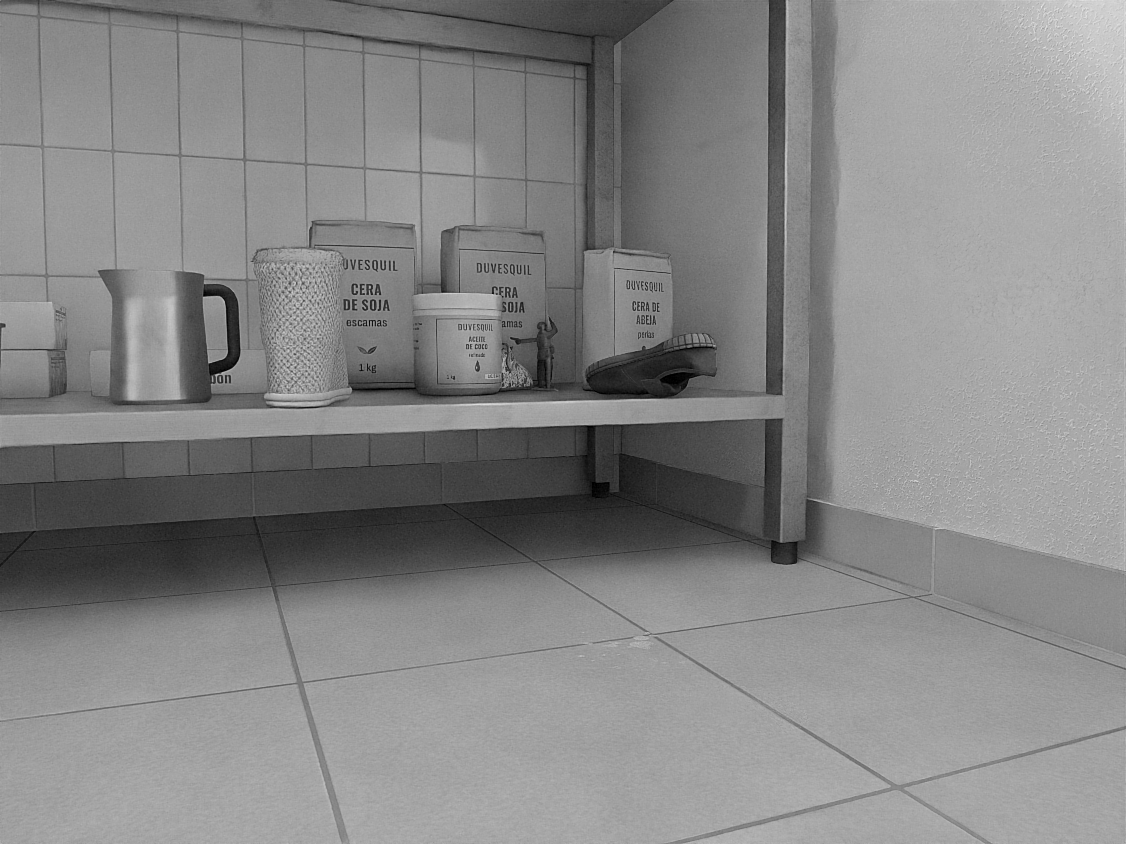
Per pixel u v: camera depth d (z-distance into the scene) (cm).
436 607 94.2
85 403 97.3
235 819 50.7
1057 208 83.3
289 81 146.7
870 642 81.9
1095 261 79.8
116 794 53.5
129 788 54.3
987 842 47.8
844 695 69.2
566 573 108.8
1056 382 84.0
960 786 54.2
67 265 136.0
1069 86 81.5
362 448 155.3
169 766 57.3
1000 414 90.3
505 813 51.5
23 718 64.7
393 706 67.5
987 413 91.8
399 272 133.2
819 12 114.7
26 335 109.3
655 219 158.8
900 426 103.7
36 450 136.0
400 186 154.9
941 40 95.7
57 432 80.0
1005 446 89.8
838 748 59.8
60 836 48.6
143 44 138.0
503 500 163.8
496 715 65.8
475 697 69.3
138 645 81.5
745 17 130.4
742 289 133.6
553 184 165.7
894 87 102.7
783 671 74.6
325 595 99.0
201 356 97.7
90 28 135.0
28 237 133.7
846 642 82.0
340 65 149.7
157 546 124.4
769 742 60.9
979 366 92.6
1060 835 48.3
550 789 54.4
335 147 150.3
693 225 146.5
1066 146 82.1
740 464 135.6
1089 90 79.6
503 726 63.8
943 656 77.9
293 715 65.7
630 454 171.2
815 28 115.6
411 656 78.8
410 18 147.7
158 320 93.6
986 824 49.7
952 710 65.9
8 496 133.9
